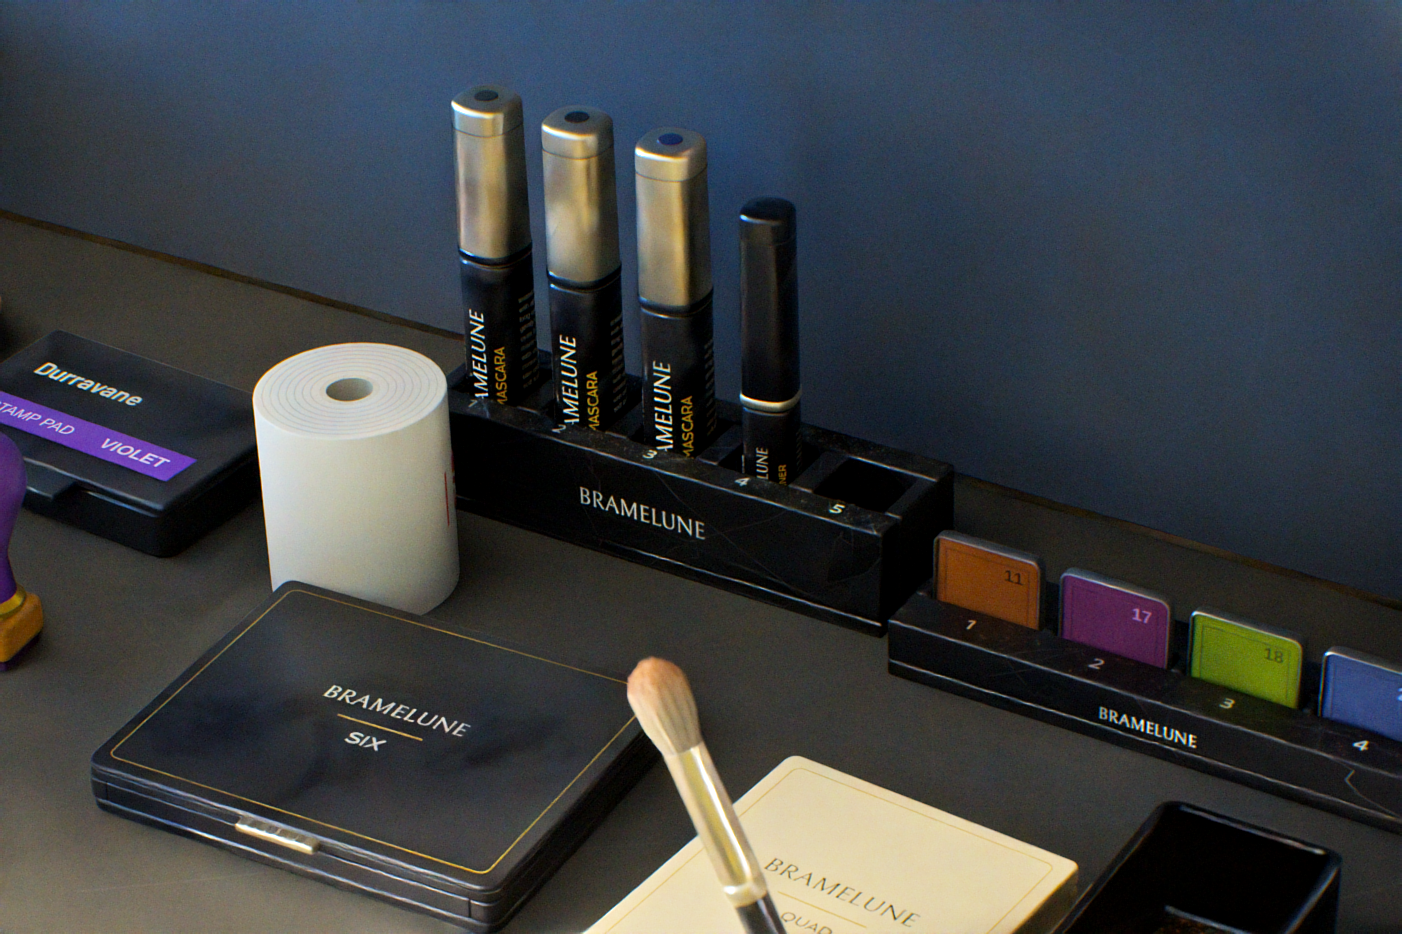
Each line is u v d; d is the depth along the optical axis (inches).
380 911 34.38
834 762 35.93
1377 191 35.25
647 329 37.84
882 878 33.47
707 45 38.96
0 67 45.15
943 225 38.45
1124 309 37.69
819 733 36.34
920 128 37.97
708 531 38.18
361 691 36.34
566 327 38.44
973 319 38.86
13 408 40.91
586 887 34.52
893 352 39.69
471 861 34.00
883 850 33.81
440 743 35.55
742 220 36.52
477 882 33.74
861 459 38.13
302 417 37.35
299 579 38.17
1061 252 37.77
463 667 36.59
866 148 38.49
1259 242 36.34
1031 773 35.61
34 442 40.29
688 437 38.38
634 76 39.73
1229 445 37.81
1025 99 37.05
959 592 36.86
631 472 38.36
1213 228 36.56
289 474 37.45
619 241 41.05
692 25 38.93
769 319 36.99
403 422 37.16
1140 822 34.88
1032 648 36.17
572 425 38.95
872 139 38.39
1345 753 34.47
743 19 38.52
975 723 36.34
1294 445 37.35
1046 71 36.73
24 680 37.83
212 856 35.21
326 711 36.09
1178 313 37.34
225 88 43.21
